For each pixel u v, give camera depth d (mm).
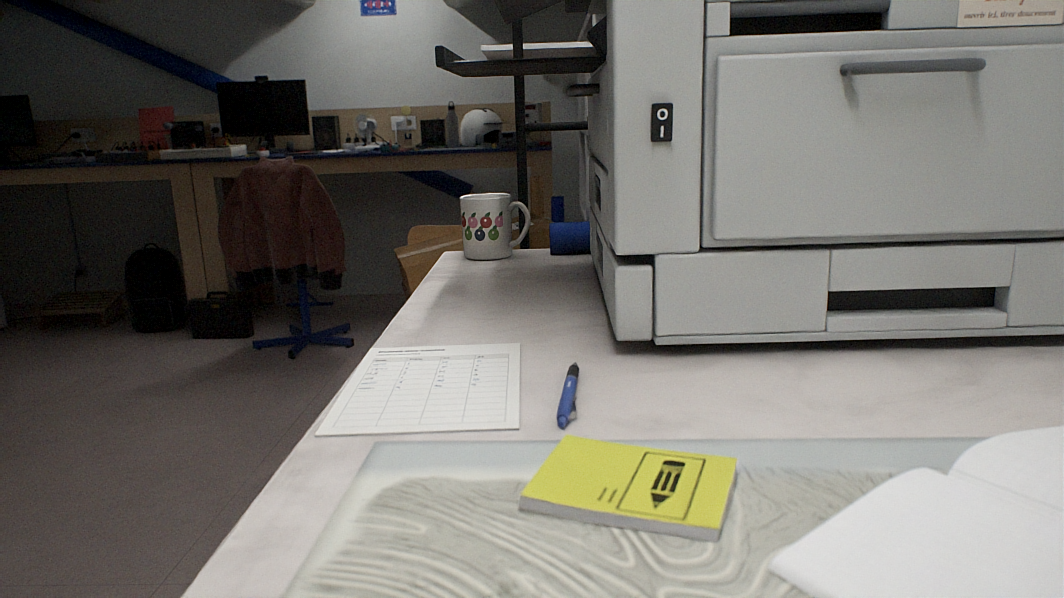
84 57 4982
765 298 683
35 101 5060
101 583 2044
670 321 691
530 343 758
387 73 4953
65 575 2086
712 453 502
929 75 627
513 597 360
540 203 3448
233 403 3330
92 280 5350
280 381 3592
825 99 634
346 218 5192
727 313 687
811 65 627
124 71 4997
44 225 5264
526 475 481
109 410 3300
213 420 3147
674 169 658
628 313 690
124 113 5063
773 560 374
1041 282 672
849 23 665
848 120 637
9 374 3839
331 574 384
